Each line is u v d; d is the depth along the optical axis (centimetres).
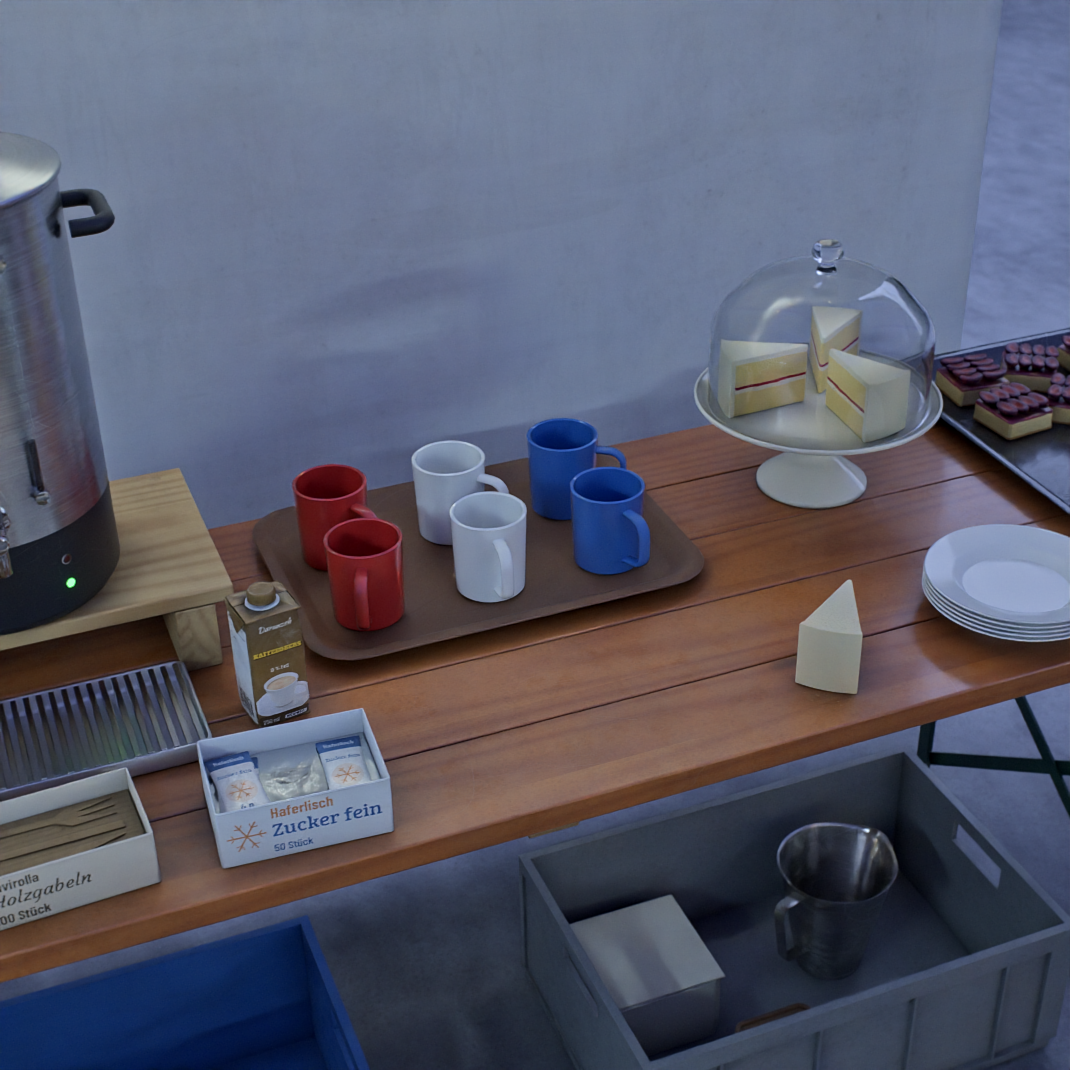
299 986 220.9
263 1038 223.0
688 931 227.5
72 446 154.5
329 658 170.4
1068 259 456.8
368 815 146.0
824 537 188.5
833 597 165.4
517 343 223.5
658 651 170.4
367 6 194.7
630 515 177.0
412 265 212.3
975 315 426.3
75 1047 211.6
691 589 180.0
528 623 175.1
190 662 168.3
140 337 203.4
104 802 146.7
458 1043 226.8
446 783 153.3
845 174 230.2
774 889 247.1
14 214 141.3
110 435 208.0
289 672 159.2
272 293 207.1
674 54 211.7
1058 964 215.0
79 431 155.2
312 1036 226.0
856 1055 209.3
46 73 184.7
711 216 225.5
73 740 159.2
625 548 180.4
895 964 235.7
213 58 190.8
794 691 164.2
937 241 241.9
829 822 234.6
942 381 217.7
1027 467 201.1
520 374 225.9
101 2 183.4
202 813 150.4
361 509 179.1
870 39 221.5
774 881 246.2
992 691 165.1
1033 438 207.3
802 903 224.9
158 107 191.1
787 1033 200.6
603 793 152.0
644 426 237.5
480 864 256.9
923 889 246.2
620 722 160.6
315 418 217.5
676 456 205.2
